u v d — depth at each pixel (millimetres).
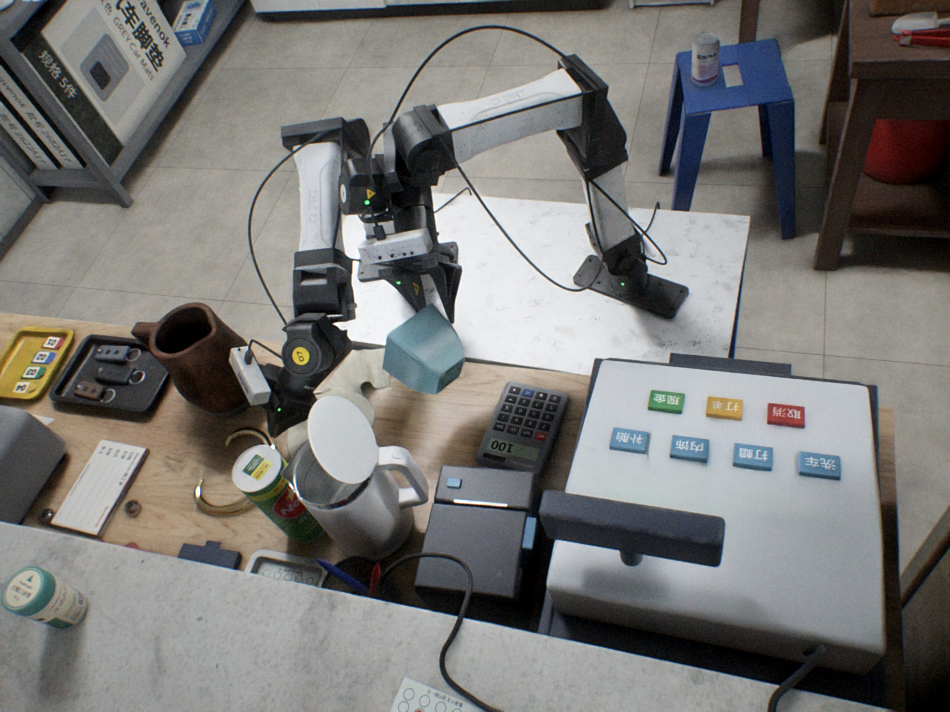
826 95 2314
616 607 830
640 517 742
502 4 3130
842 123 2223
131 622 849
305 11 3398
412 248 959
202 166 2972
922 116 1692
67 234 2895
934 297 2026
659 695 706
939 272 2066
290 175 2837
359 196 999
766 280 2160
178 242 2746
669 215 1473
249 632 816
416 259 999
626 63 2825
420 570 950
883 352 1965
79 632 855
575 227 1502
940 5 1614
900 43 1593
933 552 1137
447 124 979
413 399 1237
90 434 1327
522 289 1440
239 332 2441
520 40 3034
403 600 1052
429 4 3214
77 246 2843
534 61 2940
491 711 721
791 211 2154
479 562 941
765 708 684
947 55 1556
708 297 1347
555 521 766
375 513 1008
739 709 687
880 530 801
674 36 2859
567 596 842
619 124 1043
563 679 729
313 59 3245
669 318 1337
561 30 3019
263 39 3413
